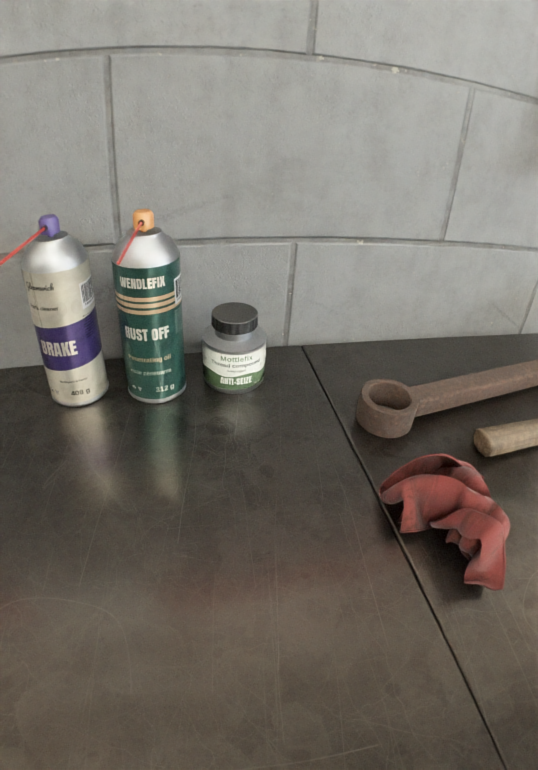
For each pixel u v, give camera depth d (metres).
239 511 0.369
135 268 0.383
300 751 0.223
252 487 0.392
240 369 0.476
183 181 0.451
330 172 0.478
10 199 0.415
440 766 0.213
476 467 0.425
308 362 0.558
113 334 0.538
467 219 0.548
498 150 0.496
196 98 0.402
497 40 0.412
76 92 0.371
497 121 0.473
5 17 0.311
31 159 0.397
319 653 0.275
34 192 0.418
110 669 0.254
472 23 0.397
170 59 0.374
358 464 0.422
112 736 0.220
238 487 0.391
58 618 0.278
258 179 0.467
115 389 0.490
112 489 0.377
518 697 0.245
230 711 0.240
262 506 0.375
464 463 0.392
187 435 0.439
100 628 0.276
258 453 0.426
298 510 0.374
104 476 0.388
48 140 0.391
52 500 0.360
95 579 0.306
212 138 0.430
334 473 0.411
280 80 0.408
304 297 0.568
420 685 0.256
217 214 0.481
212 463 0.412
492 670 0.262
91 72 0.364
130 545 0.334
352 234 0.530
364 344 0.602
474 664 0.267
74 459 0.401
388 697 0.250
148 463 0.406
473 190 0.524
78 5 0.323
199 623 0.287
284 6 0.363
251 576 0.321
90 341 0.433
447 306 0.626
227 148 0.440
